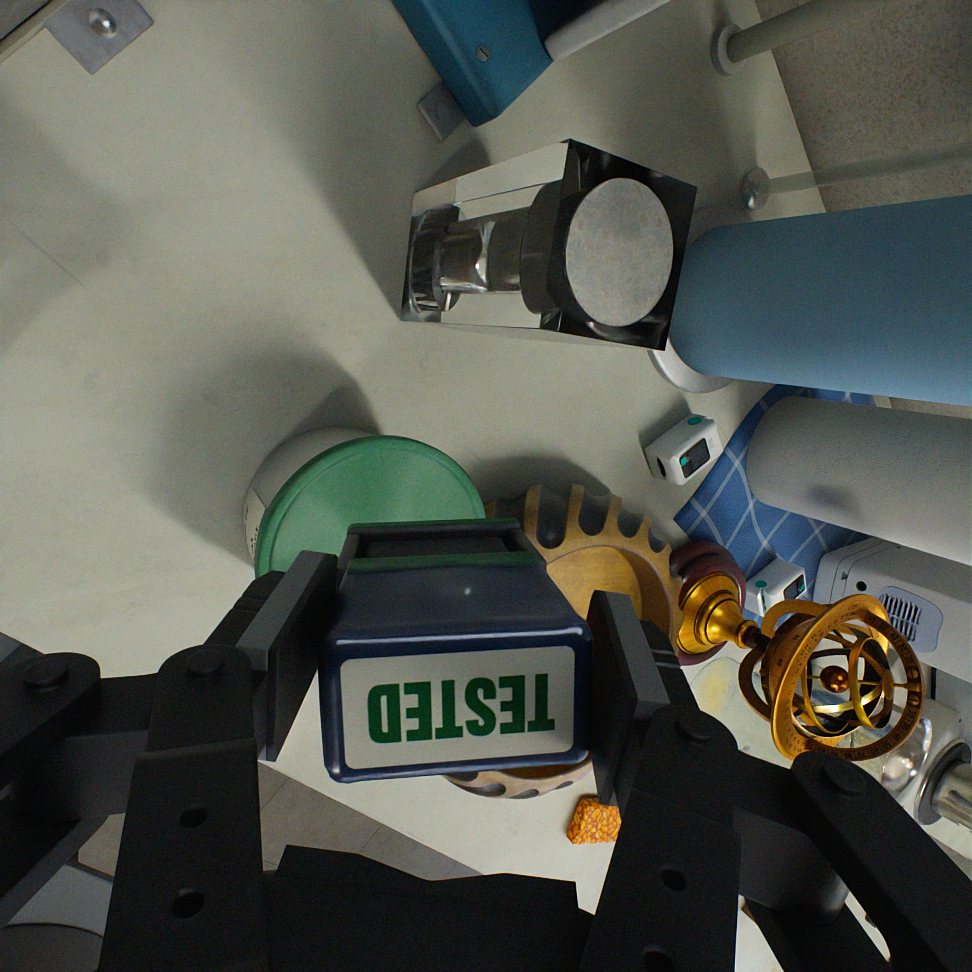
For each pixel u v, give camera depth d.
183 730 0.077
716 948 0.055
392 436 0.324
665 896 0.060
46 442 0.318
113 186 0.306
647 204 0.281
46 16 0.276
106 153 0.301
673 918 0.058
